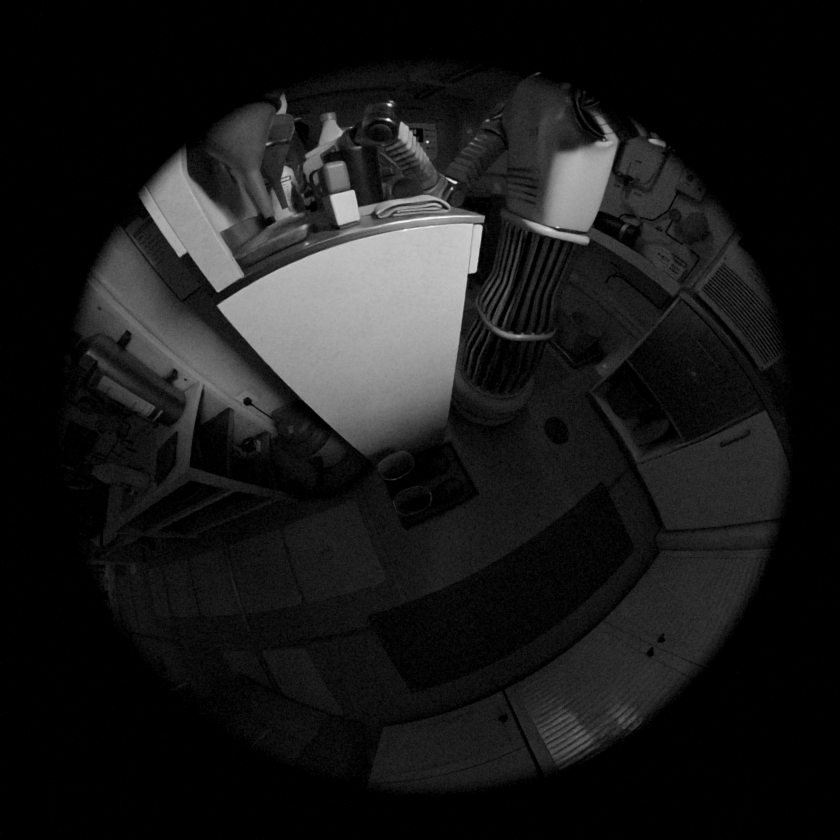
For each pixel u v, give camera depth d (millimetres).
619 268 784
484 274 1744
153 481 337
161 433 418
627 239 556
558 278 416
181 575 643
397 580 772
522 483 945
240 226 175
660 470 685
